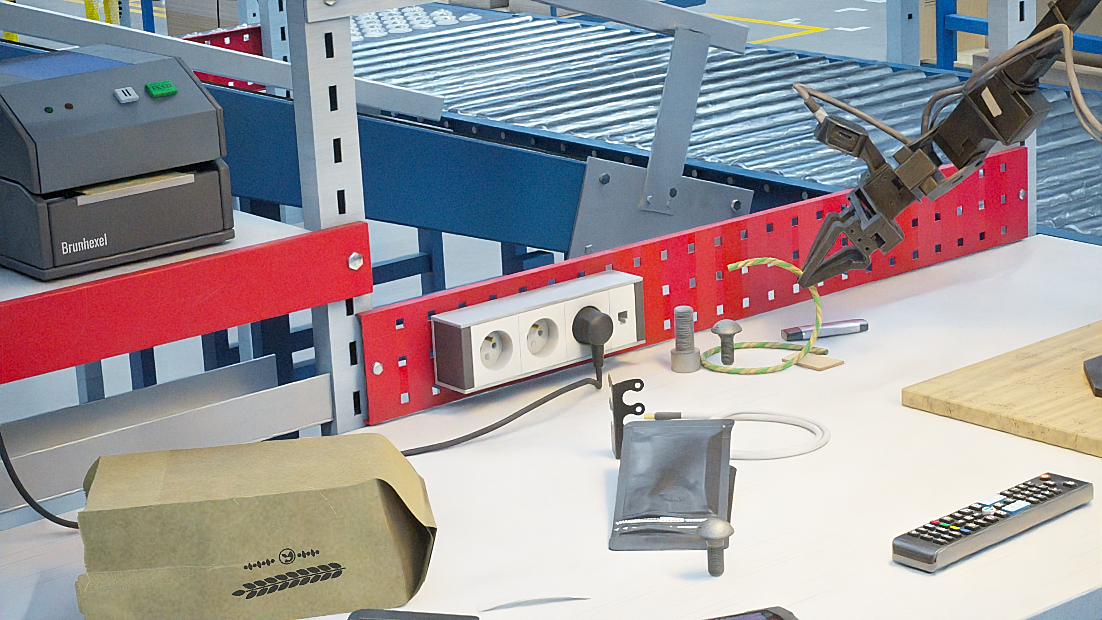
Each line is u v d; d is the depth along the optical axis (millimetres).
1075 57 5081
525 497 2181
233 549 1910
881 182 2469
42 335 2150
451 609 1940
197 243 2284
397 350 2398
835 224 2473
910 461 2219
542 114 3908
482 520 2131
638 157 3637
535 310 2433
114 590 1913
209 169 2299
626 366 2550
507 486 2212
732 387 2460
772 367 2497
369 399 2387
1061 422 2245
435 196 3021
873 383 2448
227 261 2256
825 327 2610
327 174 2325
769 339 2617
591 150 3720
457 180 3038
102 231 2219
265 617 1930
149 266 2241
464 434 2362
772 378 2482
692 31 3227
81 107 2220
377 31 4832
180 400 2387
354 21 5030
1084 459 2199
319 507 1917
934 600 1905
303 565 1925
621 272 2537
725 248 2651
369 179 2955
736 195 3335
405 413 2417
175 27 7819
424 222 3017
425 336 2416
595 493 2182
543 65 4366
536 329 2459
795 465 2225
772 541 2045
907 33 5269
